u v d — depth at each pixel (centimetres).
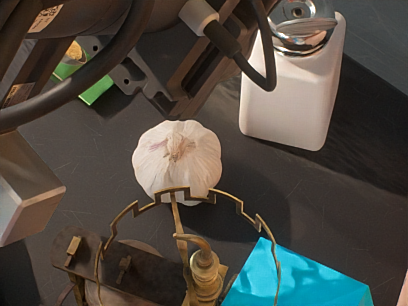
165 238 61.5
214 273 42.2
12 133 40.2
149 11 35.4
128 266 44.7
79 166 63.9
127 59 42.3
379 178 63.3
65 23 34.2
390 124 65.1
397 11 66.7
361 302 43.1
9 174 38.5
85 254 45.4
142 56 41.6
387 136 64.7
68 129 65.3
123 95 66.4
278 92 59.9
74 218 62.2
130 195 62.9
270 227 61.8
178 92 41.7
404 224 61.7
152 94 41.6
